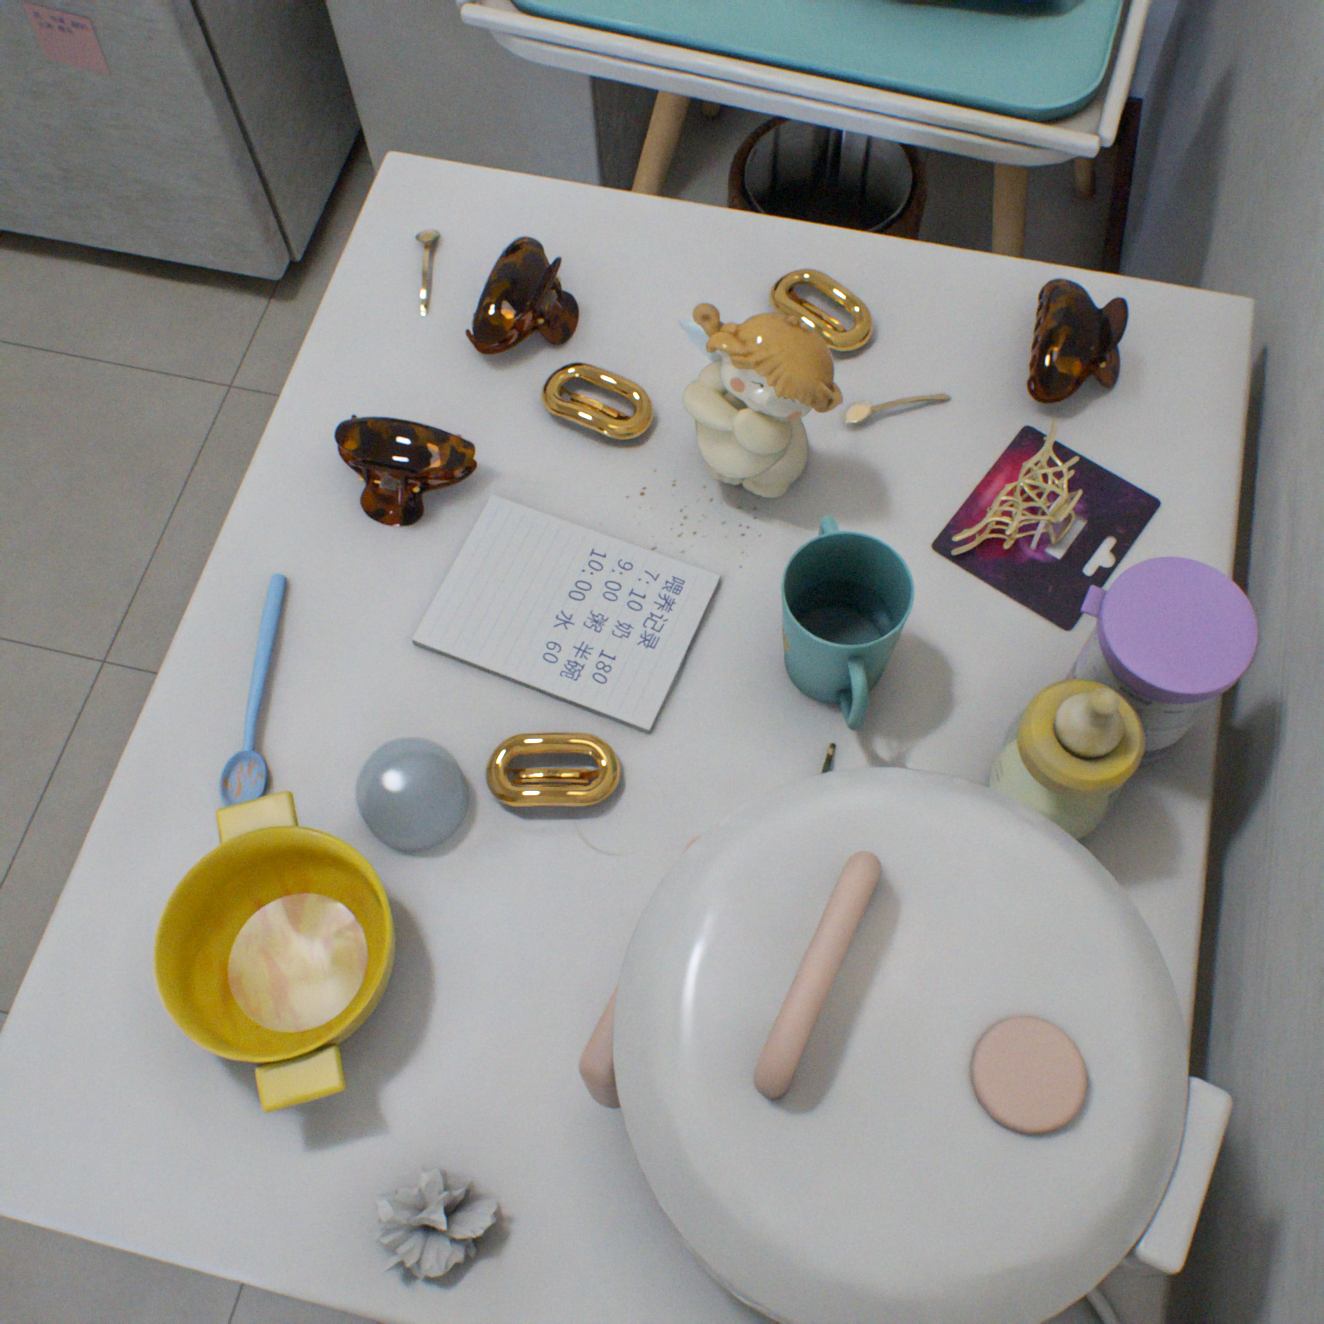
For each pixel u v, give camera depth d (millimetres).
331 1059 656
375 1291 656
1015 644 789
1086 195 1864
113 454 1738
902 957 506
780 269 907
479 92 1634
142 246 1782
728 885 523
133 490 1715
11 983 1460
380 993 681
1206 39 1439
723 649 793
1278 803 706
